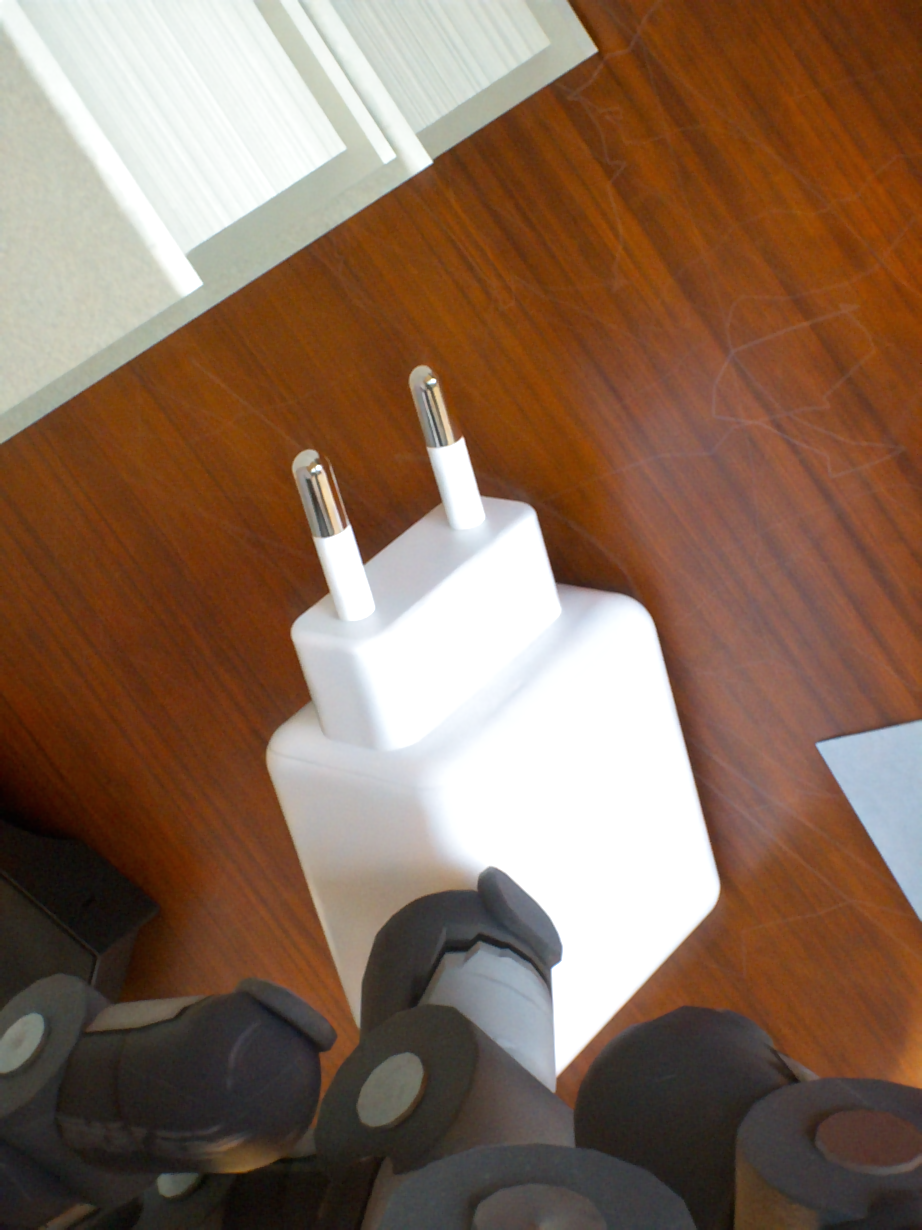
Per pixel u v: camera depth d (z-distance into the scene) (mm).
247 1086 225
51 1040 241
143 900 392
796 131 240
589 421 278
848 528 262
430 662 268
